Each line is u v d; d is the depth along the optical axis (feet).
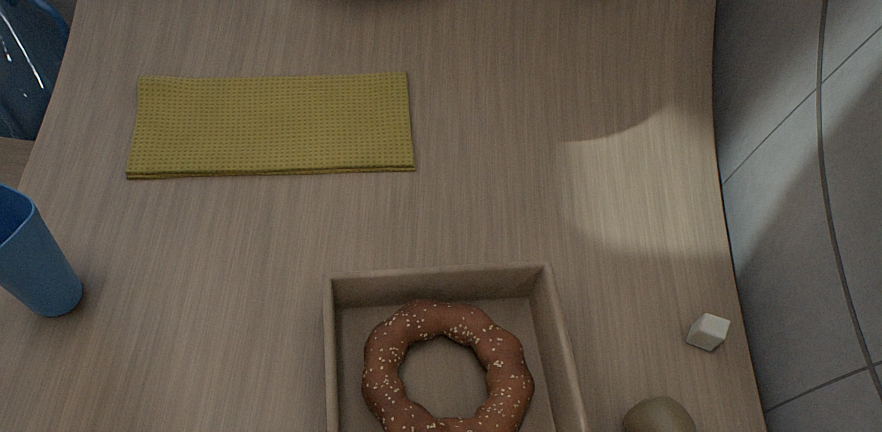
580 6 2.004
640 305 1.528
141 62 1.985
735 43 1.859
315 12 2.064
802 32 1.625
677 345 1.475
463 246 1.628
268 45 2.005
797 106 1.547
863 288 1.260
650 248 1.602
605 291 1.550
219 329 1.543
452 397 1.409
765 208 1.548
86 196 1.750
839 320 1.288
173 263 1.637
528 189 1.705
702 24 1.920
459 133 1.807
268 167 1.750
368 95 1.873
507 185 1.714
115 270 1.633
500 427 1.286
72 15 4.180
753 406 1.400
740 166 1.678
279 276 1.608
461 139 1.796
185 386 1.475
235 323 1.549
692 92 1.825
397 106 1.838
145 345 1.529
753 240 1.568
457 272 1.401
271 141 1.803
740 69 1.797
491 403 1.314
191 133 1.828
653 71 1.871
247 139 1.810
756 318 1.513
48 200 1.748
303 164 1.751
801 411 1.340
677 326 1.498
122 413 1.449
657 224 1.635
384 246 1.638
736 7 1.916
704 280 1.553
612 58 1.907
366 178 1.744
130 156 1.788
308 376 1.476
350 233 1.661
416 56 1.958
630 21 1.959
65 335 1.549
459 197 1.701
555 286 1.366
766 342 1.467
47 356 1.524
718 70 1.898
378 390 1.338
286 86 1.903
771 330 1.456
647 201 1.670
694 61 1.870
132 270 1.631
